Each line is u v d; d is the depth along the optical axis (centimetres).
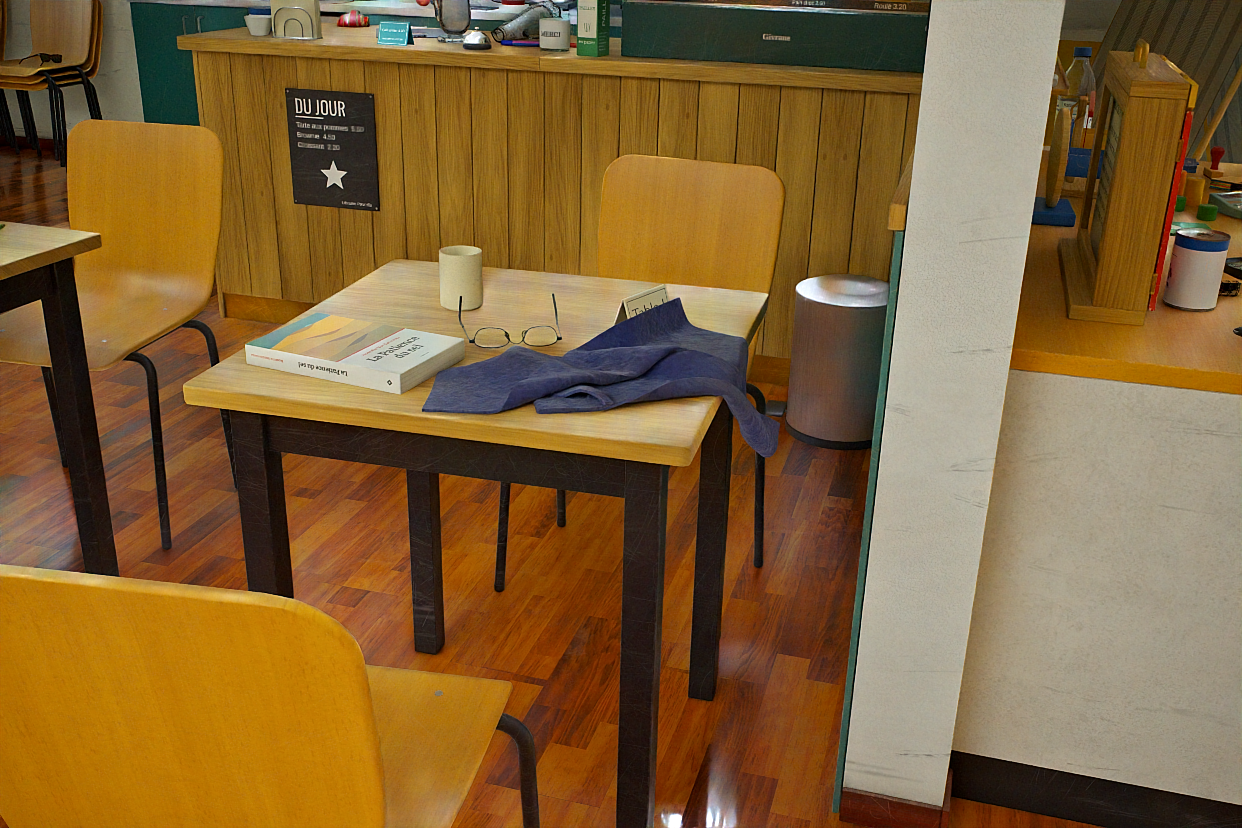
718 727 211.3
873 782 187.0
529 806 146.9
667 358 158.6
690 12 342.8
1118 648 178.7
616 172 259.6
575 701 217.3
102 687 98.1
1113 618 177.2
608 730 209.8
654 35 347.9
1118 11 478.8
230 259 405.4
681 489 298.9
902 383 163.1
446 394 150.7
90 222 286.6
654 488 145.5
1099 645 179.3
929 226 154.7
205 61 381.9
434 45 369.1
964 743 191.6
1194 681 177.2
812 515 287.6
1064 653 181.3
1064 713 184.9
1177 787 184.0
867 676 180.6
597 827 187.4
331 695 94.0
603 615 244.2
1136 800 186.9
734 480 304.5
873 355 314.7
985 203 151.8
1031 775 190.5
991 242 153.3
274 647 91.8
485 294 191.8
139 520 277.1
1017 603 180.6
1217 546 169.2
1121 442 167.8
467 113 363.7
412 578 224.0
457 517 282.2
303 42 368.0
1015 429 171.3
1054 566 176.9
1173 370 162.3
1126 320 178.2
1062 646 181.0
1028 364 167.4
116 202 284.5
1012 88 146.2
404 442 153.3
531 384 148.6
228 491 291.9
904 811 185.8
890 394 164.1
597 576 258.6
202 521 277.4
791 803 193.6
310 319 169.0
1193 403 163.2
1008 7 143.2
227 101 384.8
